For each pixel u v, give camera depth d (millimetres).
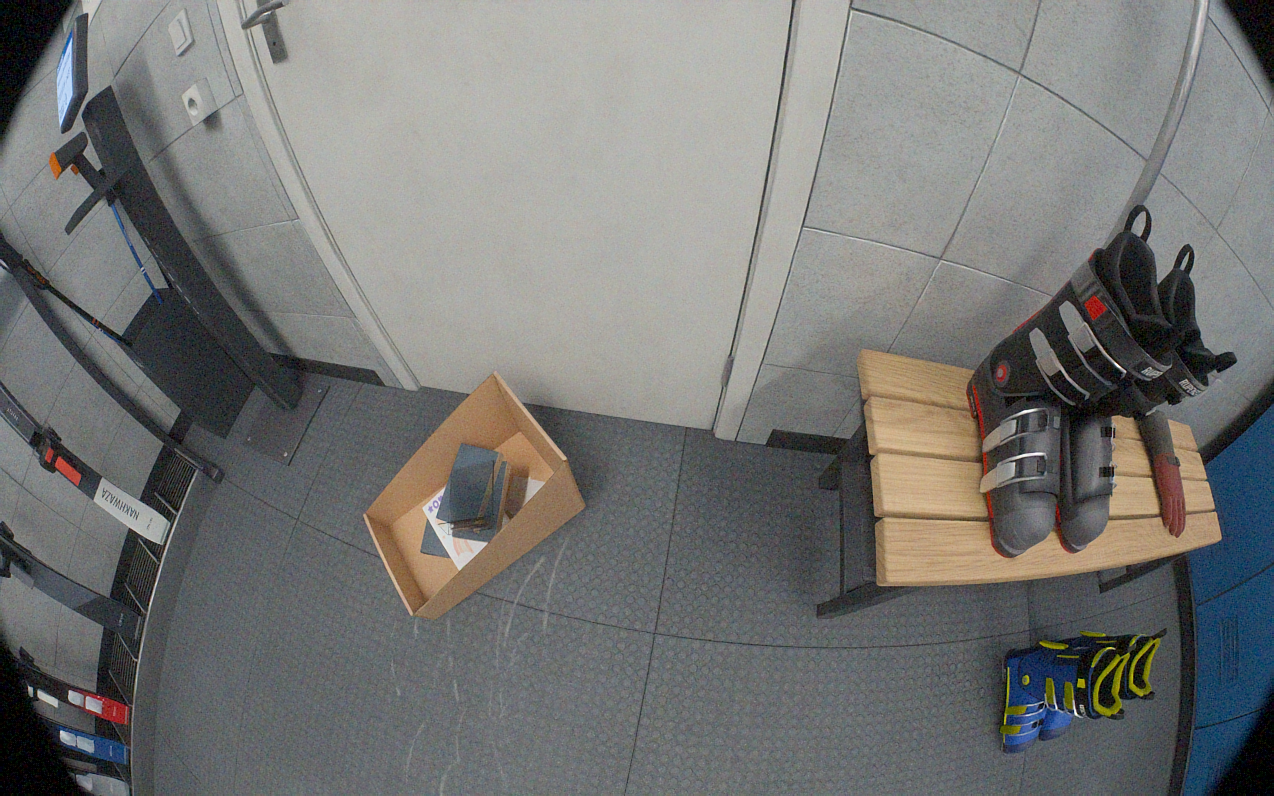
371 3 319
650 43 381
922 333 636
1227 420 461
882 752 580
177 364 765
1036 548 407
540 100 455
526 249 670
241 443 991
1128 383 250
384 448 1007
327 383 1135
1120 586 666
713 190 534
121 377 662
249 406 1078
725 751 621
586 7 348
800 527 898
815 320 669
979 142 358
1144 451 472
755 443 1026
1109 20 136
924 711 619
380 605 768
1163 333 187
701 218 575
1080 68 213
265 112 423
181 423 968
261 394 1109
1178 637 460
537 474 975
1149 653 317
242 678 578
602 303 749
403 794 512
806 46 340
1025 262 463
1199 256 267
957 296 556
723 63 388
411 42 378
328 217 641
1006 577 393
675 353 828
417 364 1026
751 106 427
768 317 686
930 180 425
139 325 686
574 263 682
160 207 454
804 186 485
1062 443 426
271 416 1043
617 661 737
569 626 777
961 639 703
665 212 577
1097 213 346
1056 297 343
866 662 707
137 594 539
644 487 962
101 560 489
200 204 578
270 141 472
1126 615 604
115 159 272
